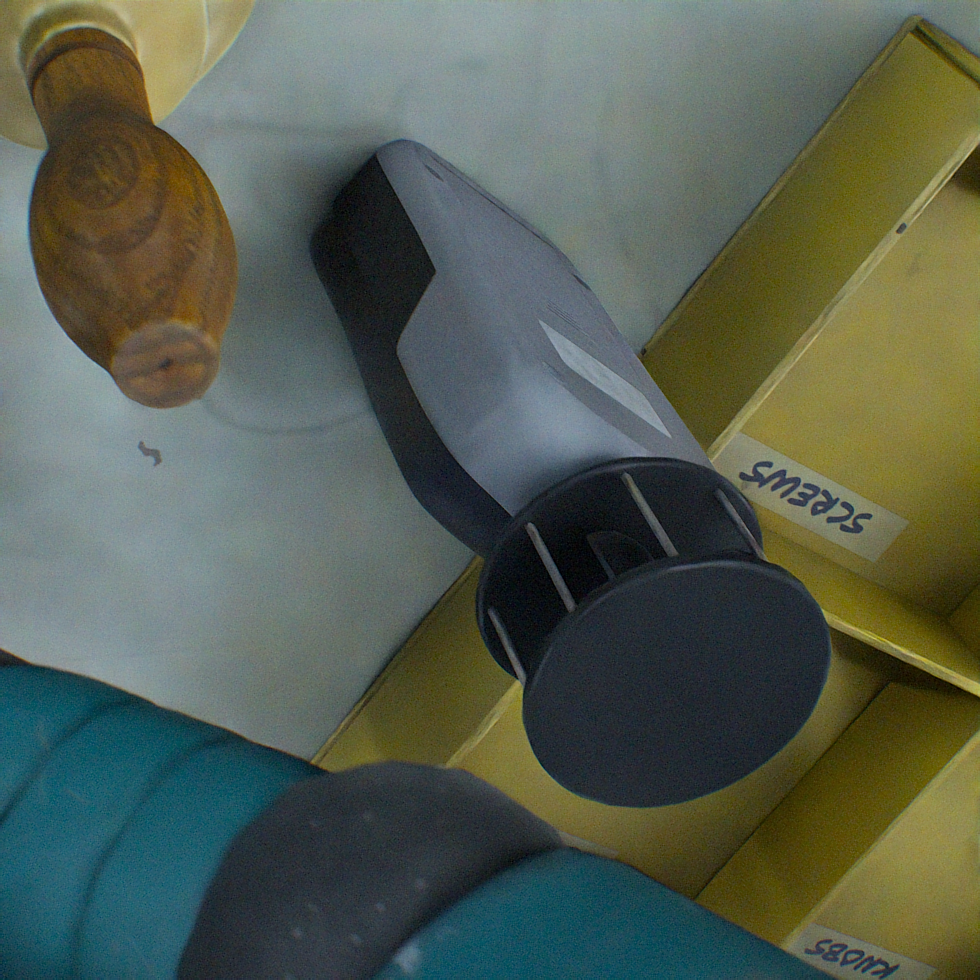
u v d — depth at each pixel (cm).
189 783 11.0
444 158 42.6
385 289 37.6
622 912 9.9
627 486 31.9
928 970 61.4
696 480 32.6
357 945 10.0
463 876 10.2
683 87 43.4
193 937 10.5
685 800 32.5
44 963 11.0
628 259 45.3
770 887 54.5
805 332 42.3
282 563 47.0
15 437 43.2
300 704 49.3
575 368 35.4
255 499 45.8
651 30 42.5
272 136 41.2
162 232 25.8
